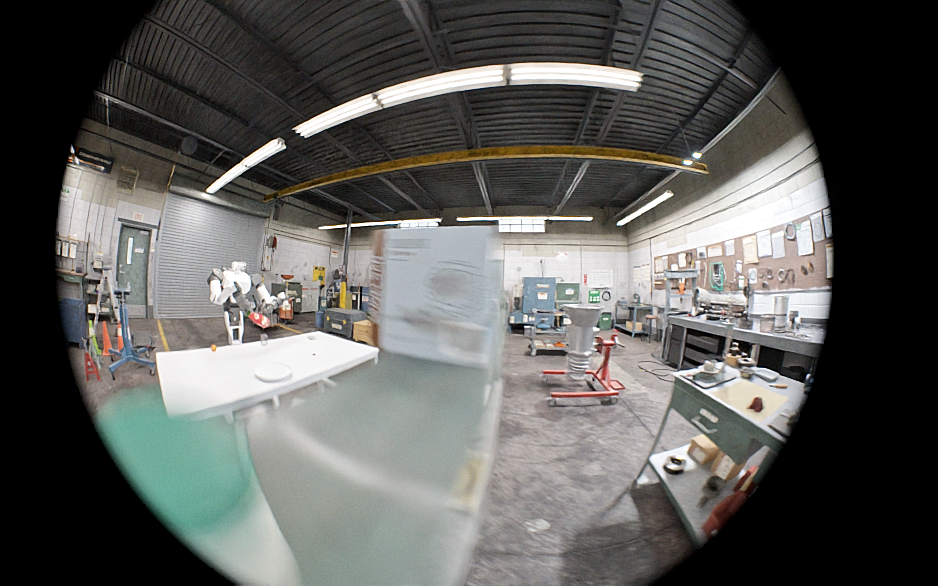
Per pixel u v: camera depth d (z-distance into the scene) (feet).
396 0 3.892
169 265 8.686
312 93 7.901
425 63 6.810
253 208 15.577
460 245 1.275
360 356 5.518
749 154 3.108
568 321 18.729
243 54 4.277
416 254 1.357
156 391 2.391
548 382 8.829
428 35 4.092
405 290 1.354
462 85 5.209
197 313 10.942
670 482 1.302
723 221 6.112
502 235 23.565
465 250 1.262
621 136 9.353
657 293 13.387
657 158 7.163
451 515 0.255
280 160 13.629
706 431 1.127
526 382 9.048
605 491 2.320
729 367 1.768
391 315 1.367
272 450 0.333
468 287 1.233
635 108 6.939
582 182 15.874
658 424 3.841
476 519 0.929
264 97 7.240
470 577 0.980
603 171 13.567
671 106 5.587
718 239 6.645
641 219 16.086
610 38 3.911
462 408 0.274
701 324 5.680
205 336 8.429
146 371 2.713
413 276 1.347
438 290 1.287
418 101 9.263
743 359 1.501
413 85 5.278
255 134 9.846
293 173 16.276
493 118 10.261
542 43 5.285
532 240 22.536
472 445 0.501
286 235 20.826
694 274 8.326
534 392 7.996
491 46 5.865
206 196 10.963
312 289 22.999
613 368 9.245
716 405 1.222
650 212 14.437
